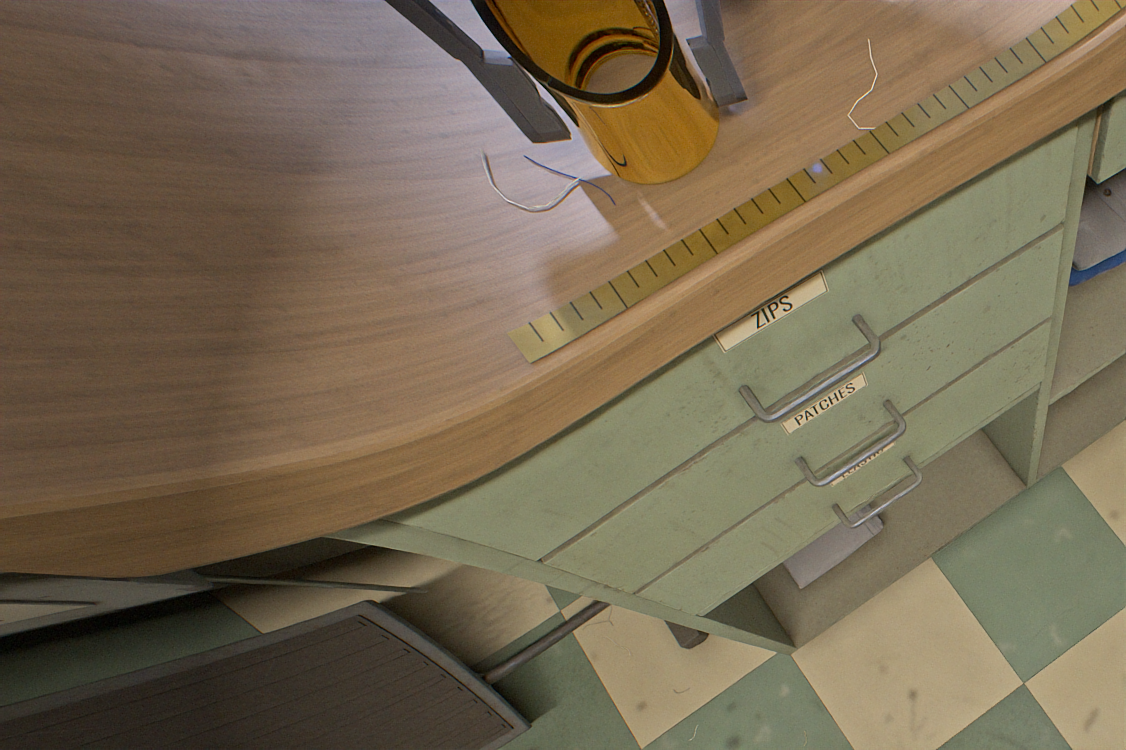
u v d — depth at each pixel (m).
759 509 0.586
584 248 0.309
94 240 0.298
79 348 0.289
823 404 0.505
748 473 0.520
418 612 1.164
